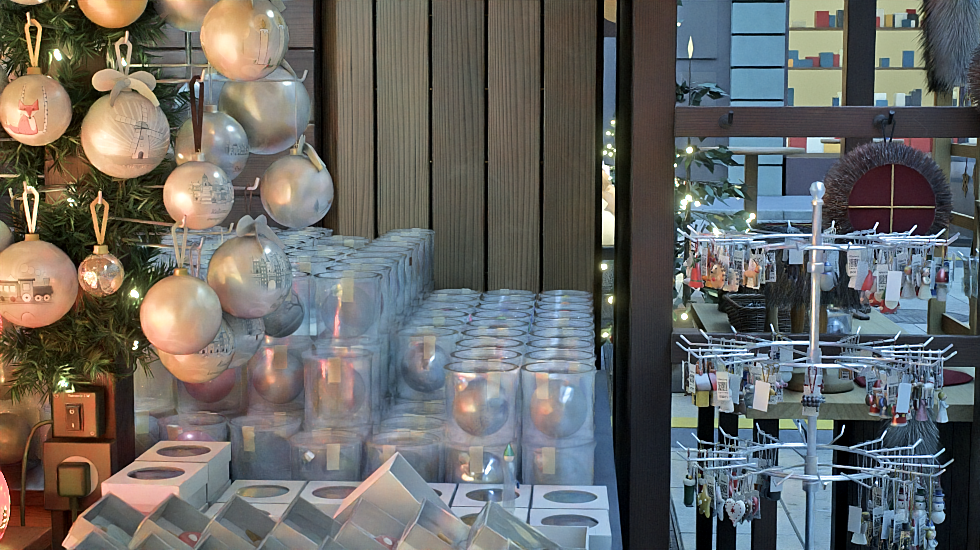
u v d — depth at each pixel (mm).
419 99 2858
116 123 1688
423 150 2868
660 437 2597
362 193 2883
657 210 2557
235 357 1854
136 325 1852
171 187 1712
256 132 1867
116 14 1698
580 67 2833
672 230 2559
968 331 3594
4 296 1685
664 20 2525
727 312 3499
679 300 7221
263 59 1711
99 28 1766
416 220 2882
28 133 1670
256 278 1747
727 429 3289
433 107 2858
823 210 2456
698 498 2101
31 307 1687
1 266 1690
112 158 1698
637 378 2589
